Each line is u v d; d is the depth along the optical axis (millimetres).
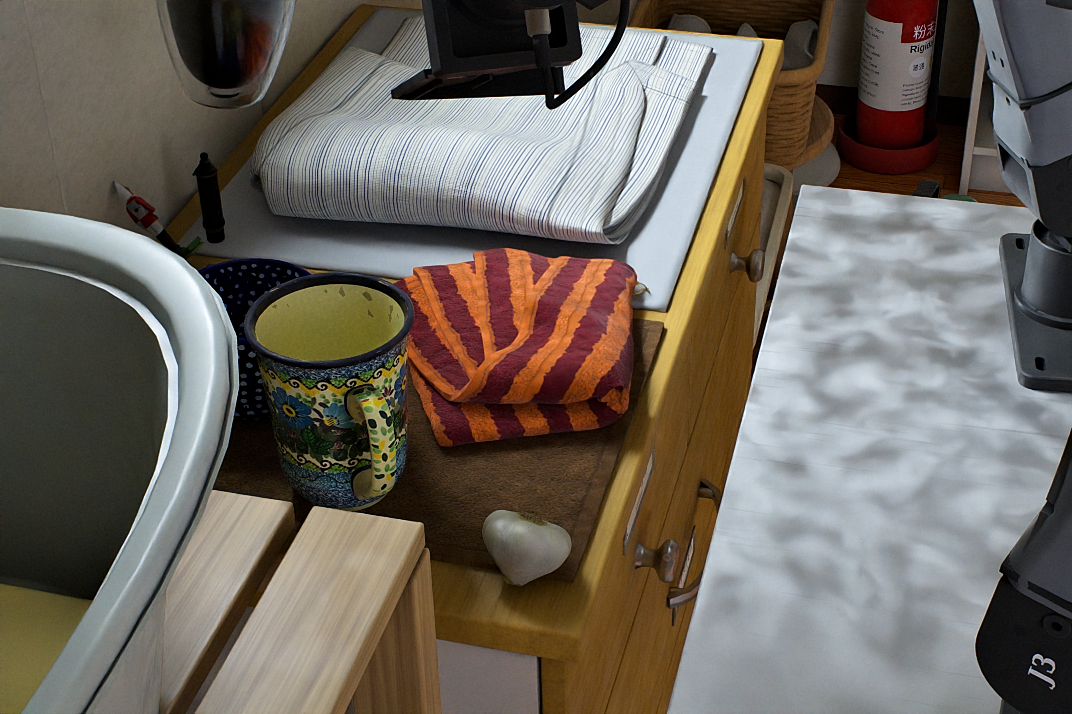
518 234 1261
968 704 877
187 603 794
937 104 3240
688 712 878
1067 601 711
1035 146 1060
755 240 1622
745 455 1055
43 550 788
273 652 766
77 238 744
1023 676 751
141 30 1224
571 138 1328
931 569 964
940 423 1078
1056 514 702
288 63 1500
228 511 849
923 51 3001
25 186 1096
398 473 991
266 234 1270
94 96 1169
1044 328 1147
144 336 707
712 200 1303
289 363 914
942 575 960
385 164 1235
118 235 743
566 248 1244
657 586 1262
